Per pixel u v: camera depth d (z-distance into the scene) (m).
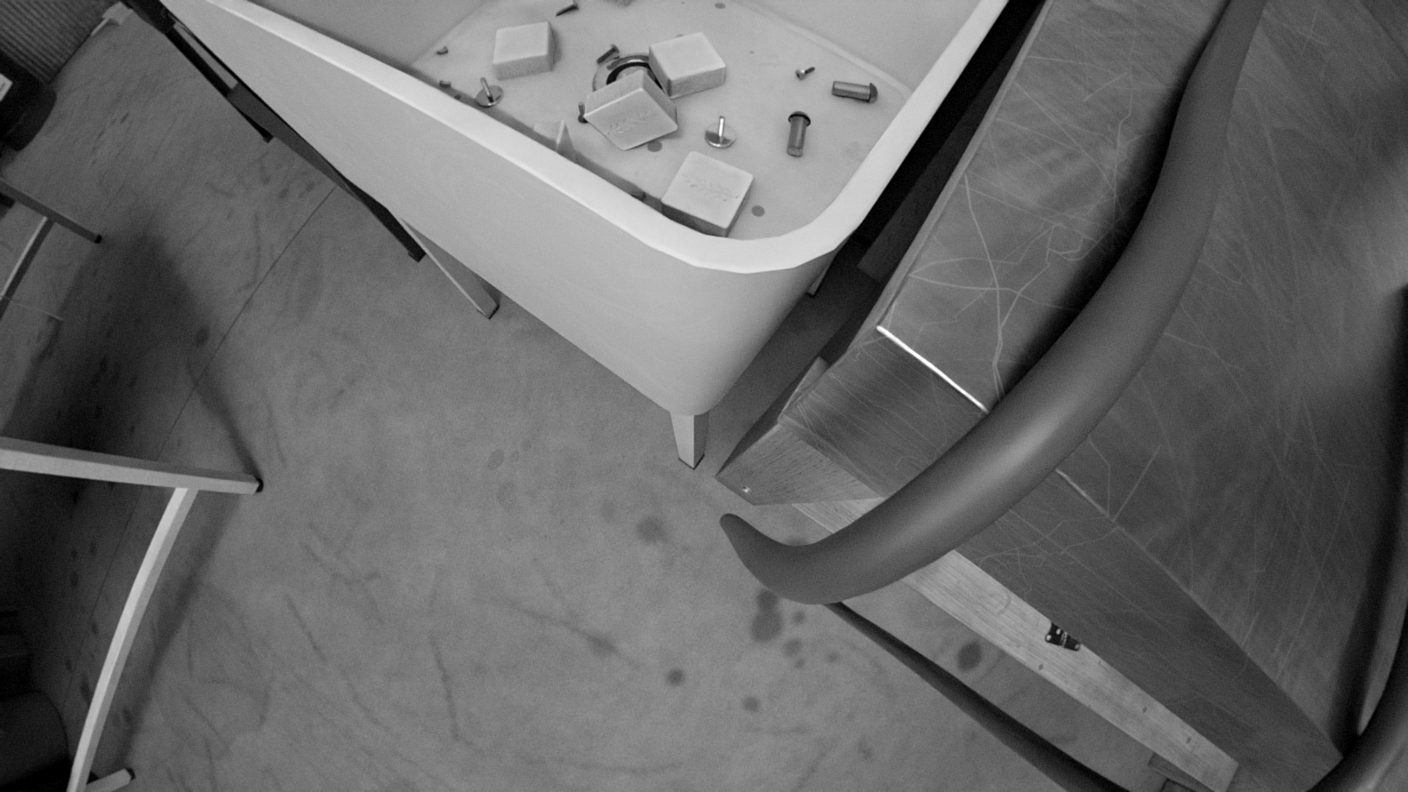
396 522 0.913
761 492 0.709
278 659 0.837
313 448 0.929
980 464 0.061
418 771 0.816
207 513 0.884
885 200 0.906
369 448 0.936
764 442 0.425
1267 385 0.069
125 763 0.723
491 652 0.877
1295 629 0.060
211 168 1.054
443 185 0.189
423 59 0.482
